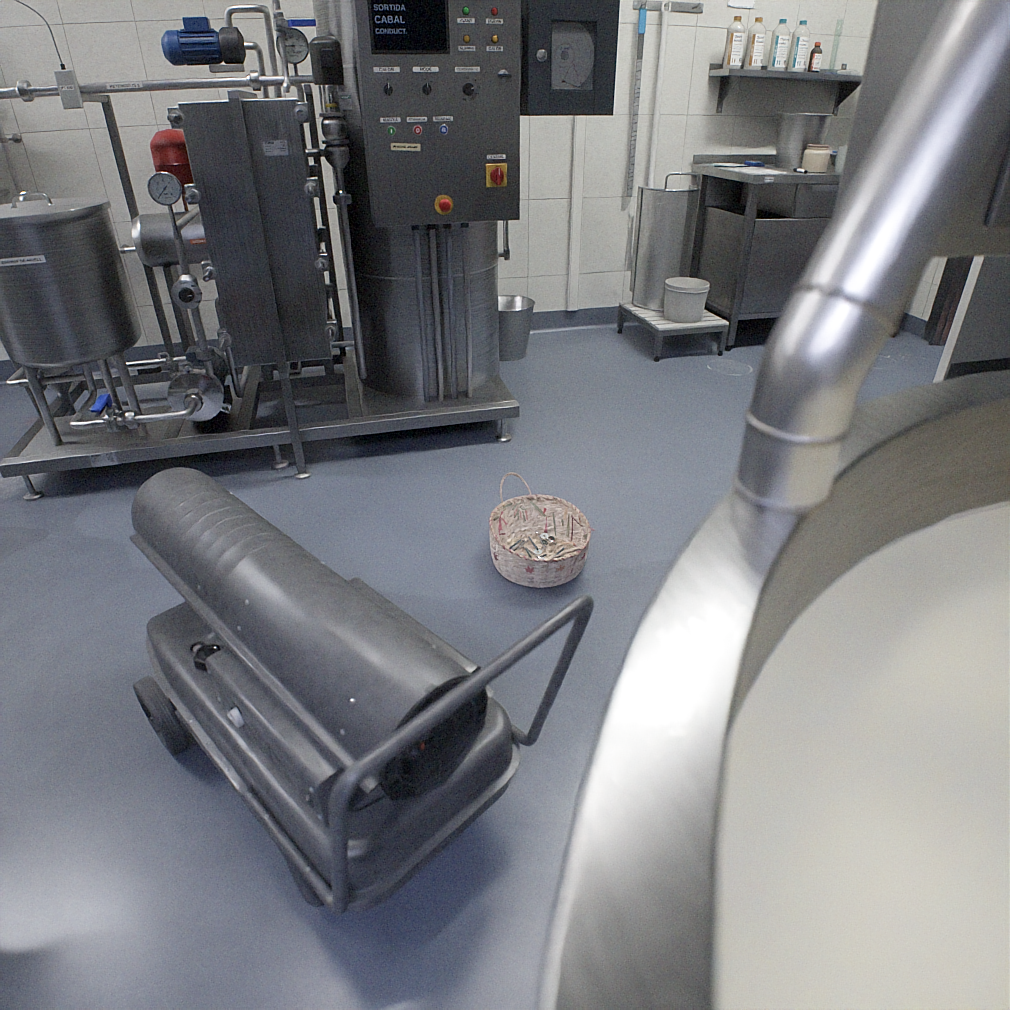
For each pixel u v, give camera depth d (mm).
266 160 1884
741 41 3094
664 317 3399
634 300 3829
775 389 478
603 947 248
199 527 1221
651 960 244
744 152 3530
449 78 1891
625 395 2974
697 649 387
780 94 3412
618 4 1911
